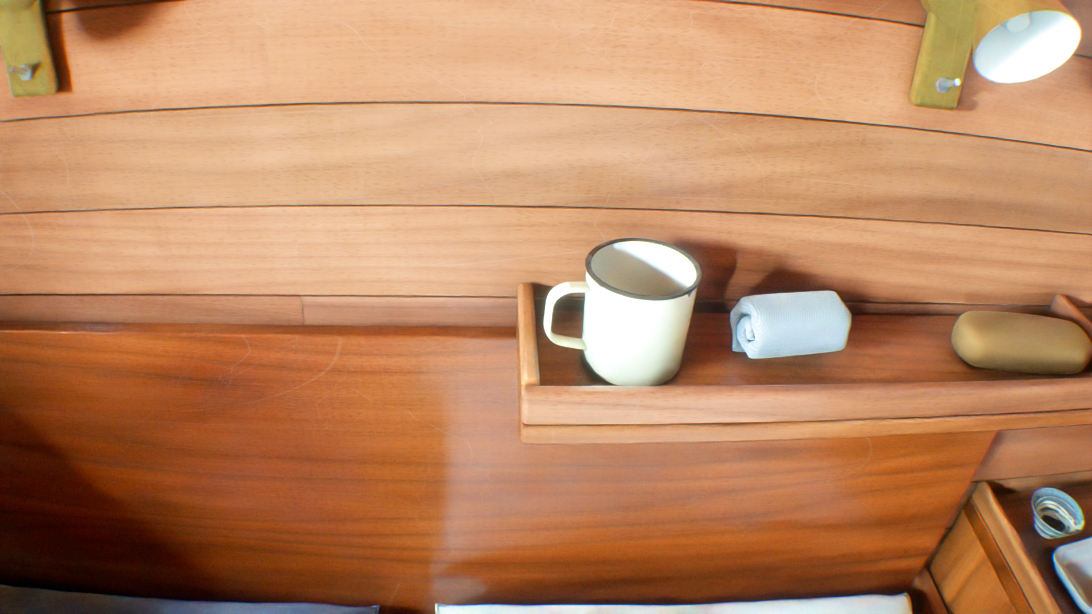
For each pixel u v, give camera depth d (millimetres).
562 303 678
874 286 680
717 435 563
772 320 583
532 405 538
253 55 538
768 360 627
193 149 578
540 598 896
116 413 708
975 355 610
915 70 555
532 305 628
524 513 804
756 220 637
